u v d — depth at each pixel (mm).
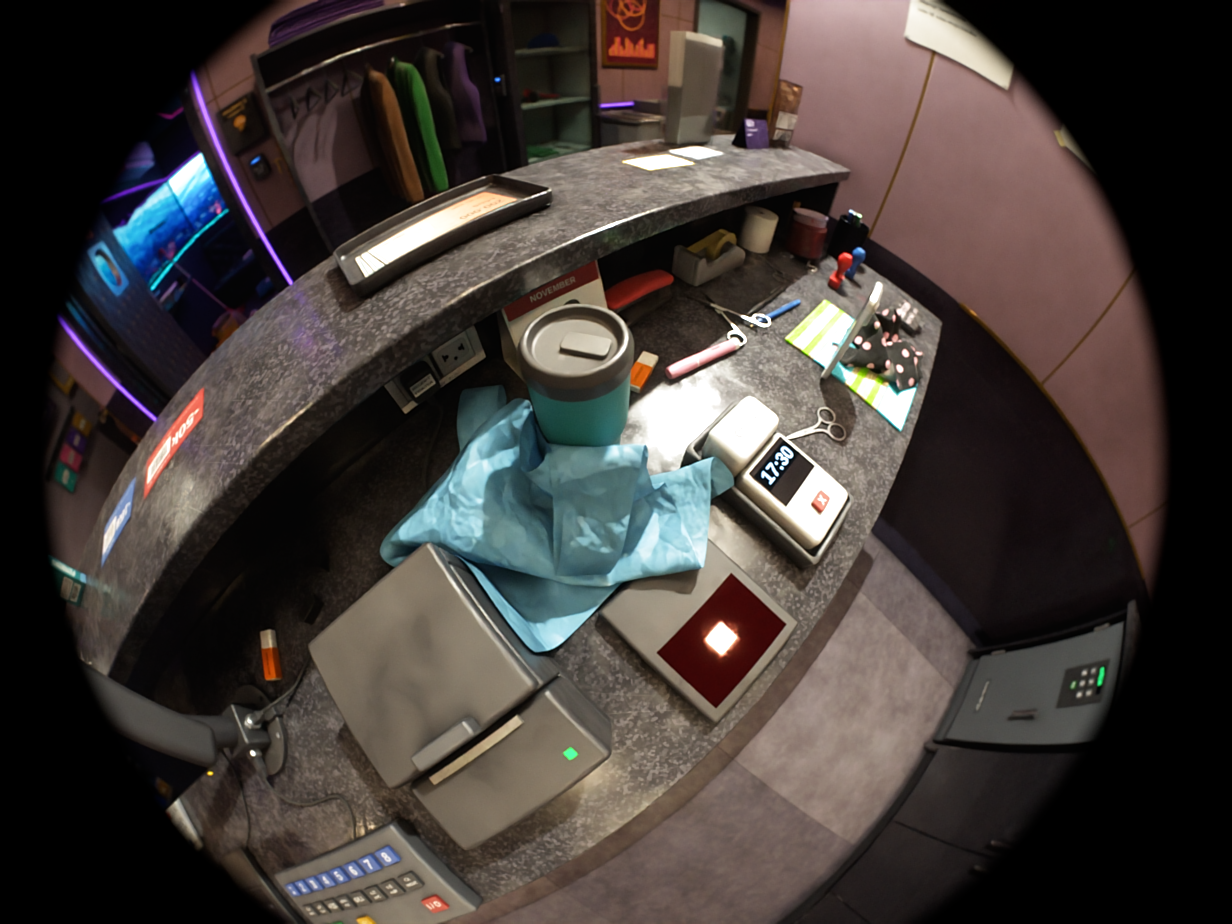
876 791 684
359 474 375
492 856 178
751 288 540
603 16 1034
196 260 1706
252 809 135
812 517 300
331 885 99
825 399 422
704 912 508
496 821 141
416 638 186
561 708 184
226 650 245
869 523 336
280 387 186
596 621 301
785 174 396
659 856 673
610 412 253
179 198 1200
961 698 758
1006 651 682
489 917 485
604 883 613
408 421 411
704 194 312
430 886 134
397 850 153
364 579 313
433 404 370
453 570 227
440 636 188
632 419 406
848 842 584
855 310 529
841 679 948
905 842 393
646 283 451
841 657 989
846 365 443
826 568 315
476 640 188
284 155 579
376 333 204
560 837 195
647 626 282
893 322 424
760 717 918
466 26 682
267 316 241
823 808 697
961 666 867
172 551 121
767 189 373
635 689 270
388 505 355
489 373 445
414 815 193
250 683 232
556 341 237
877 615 1049
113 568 98
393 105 727
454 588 204
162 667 190
